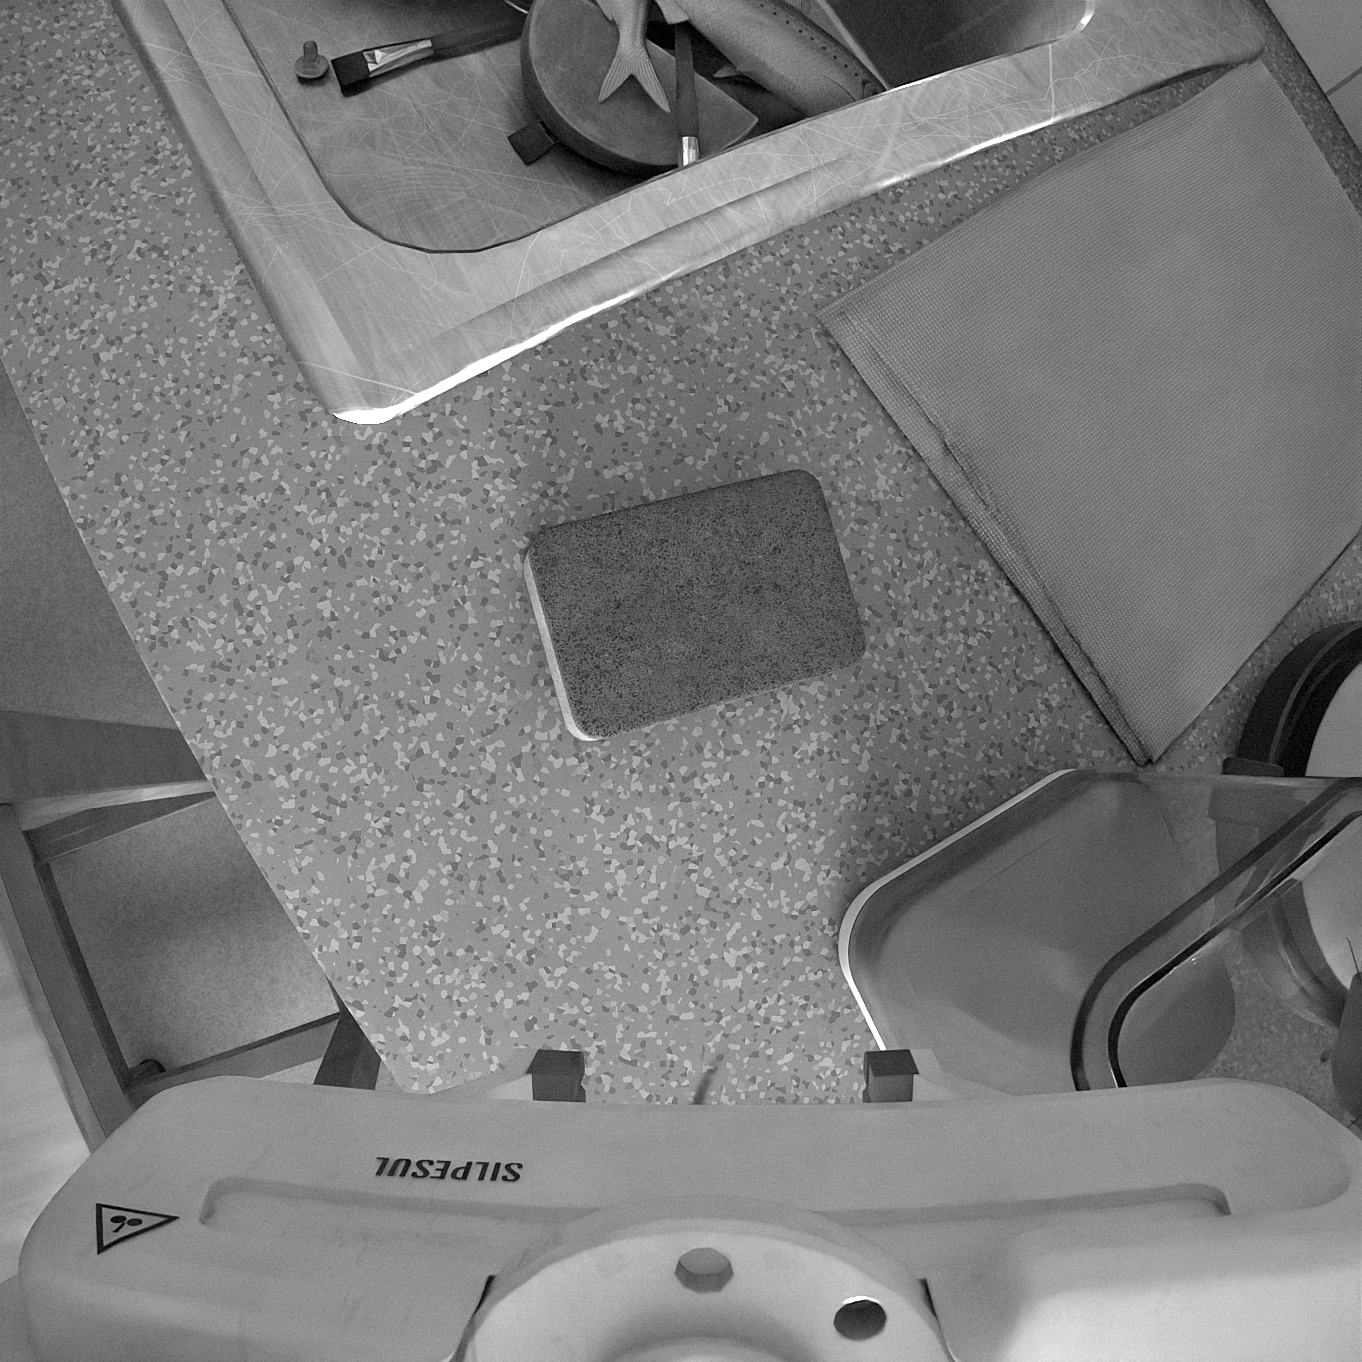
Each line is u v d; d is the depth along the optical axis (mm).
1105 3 414
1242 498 400
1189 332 400
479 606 331
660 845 339
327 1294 107
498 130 518
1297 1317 94
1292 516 407
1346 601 418
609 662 307
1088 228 390
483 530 333
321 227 325
